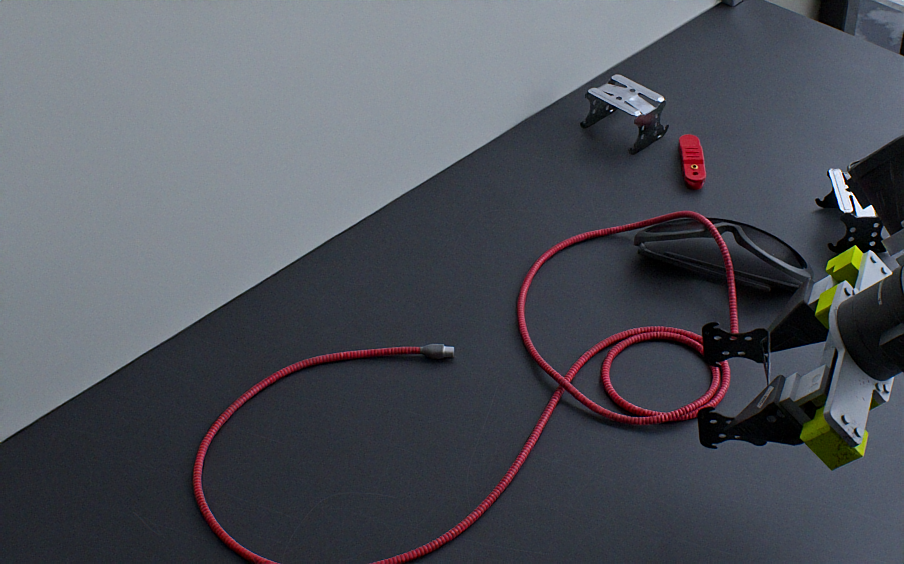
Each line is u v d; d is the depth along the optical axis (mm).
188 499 854
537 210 1106
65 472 874
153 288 949
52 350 899
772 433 739
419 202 1118
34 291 865
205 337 984
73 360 918
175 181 922
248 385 942
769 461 873
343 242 1076
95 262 896
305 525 836
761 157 1163
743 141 1184
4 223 823
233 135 946
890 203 694
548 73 1215
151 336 968
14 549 819
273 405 925
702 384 934
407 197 1125
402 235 1082
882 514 832
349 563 811
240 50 917
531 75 1196
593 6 1225
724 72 1282
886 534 818
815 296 795
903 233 686
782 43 1326
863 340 719
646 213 1100
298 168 1014
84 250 884
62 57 805
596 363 954
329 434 902
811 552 809
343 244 1074
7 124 794
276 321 998
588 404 910
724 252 994
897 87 1254
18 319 864
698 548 815
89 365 932
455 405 923
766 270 1036
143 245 924
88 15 807
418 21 1047
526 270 1042
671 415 897
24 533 830
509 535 827
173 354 969
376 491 859
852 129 1196
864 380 722
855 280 800
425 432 902
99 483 866
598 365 953
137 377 949
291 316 1002
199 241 965
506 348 969
